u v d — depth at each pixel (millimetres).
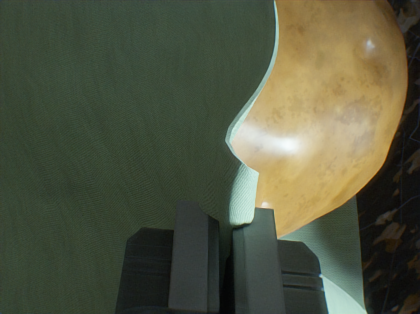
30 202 224
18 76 226
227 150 161
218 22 206
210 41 203
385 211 307
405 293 308
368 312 304
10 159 229
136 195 201
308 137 236
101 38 218
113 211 205
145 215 199
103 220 207
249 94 181
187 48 206
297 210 246
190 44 206
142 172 200
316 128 237
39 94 220
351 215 301
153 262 159
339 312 265
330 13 242
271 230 163
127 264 157
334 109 240
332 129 241
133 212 201
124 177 204
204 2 213
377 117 250
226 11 207
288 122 232
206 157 184
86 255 208
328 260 299
